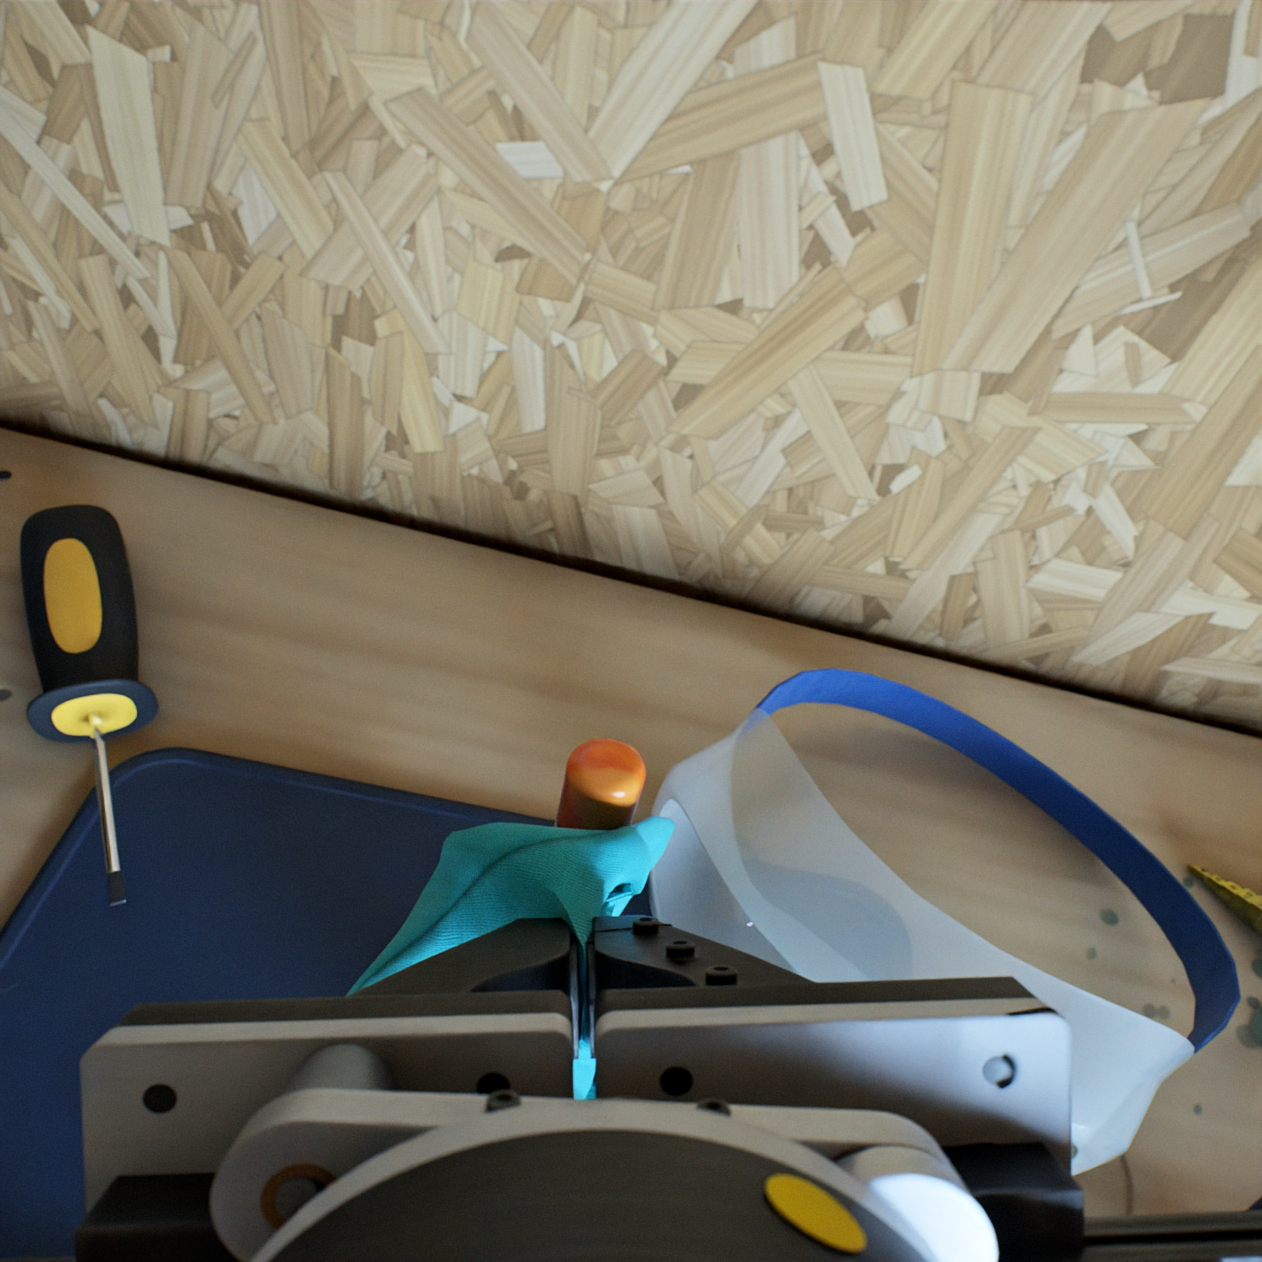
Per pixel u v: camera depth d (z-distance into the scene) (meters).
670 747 0.383
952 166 0.288
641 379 0.368
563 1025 0.097
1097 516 0.367
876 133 0.286
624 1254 0.055
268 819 0.341
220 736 0.363
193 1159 0.094
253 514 0.438
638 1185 0.062
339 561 0.426
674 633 0.421
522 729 0.380
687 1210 0.060
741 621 0.430
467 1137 0.069
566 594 0.428
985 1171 0.092
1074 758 0.401
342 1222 0.065
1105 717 0.417
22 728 0.356
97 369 0.429
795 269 0.322
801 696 0.375
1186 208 0.282
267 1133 0.076
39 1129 0.273
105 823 0.315
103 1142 0.094
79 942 0.307
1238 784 0.402
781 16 0.269
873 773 0.385
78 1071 0.284
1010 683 0.424
